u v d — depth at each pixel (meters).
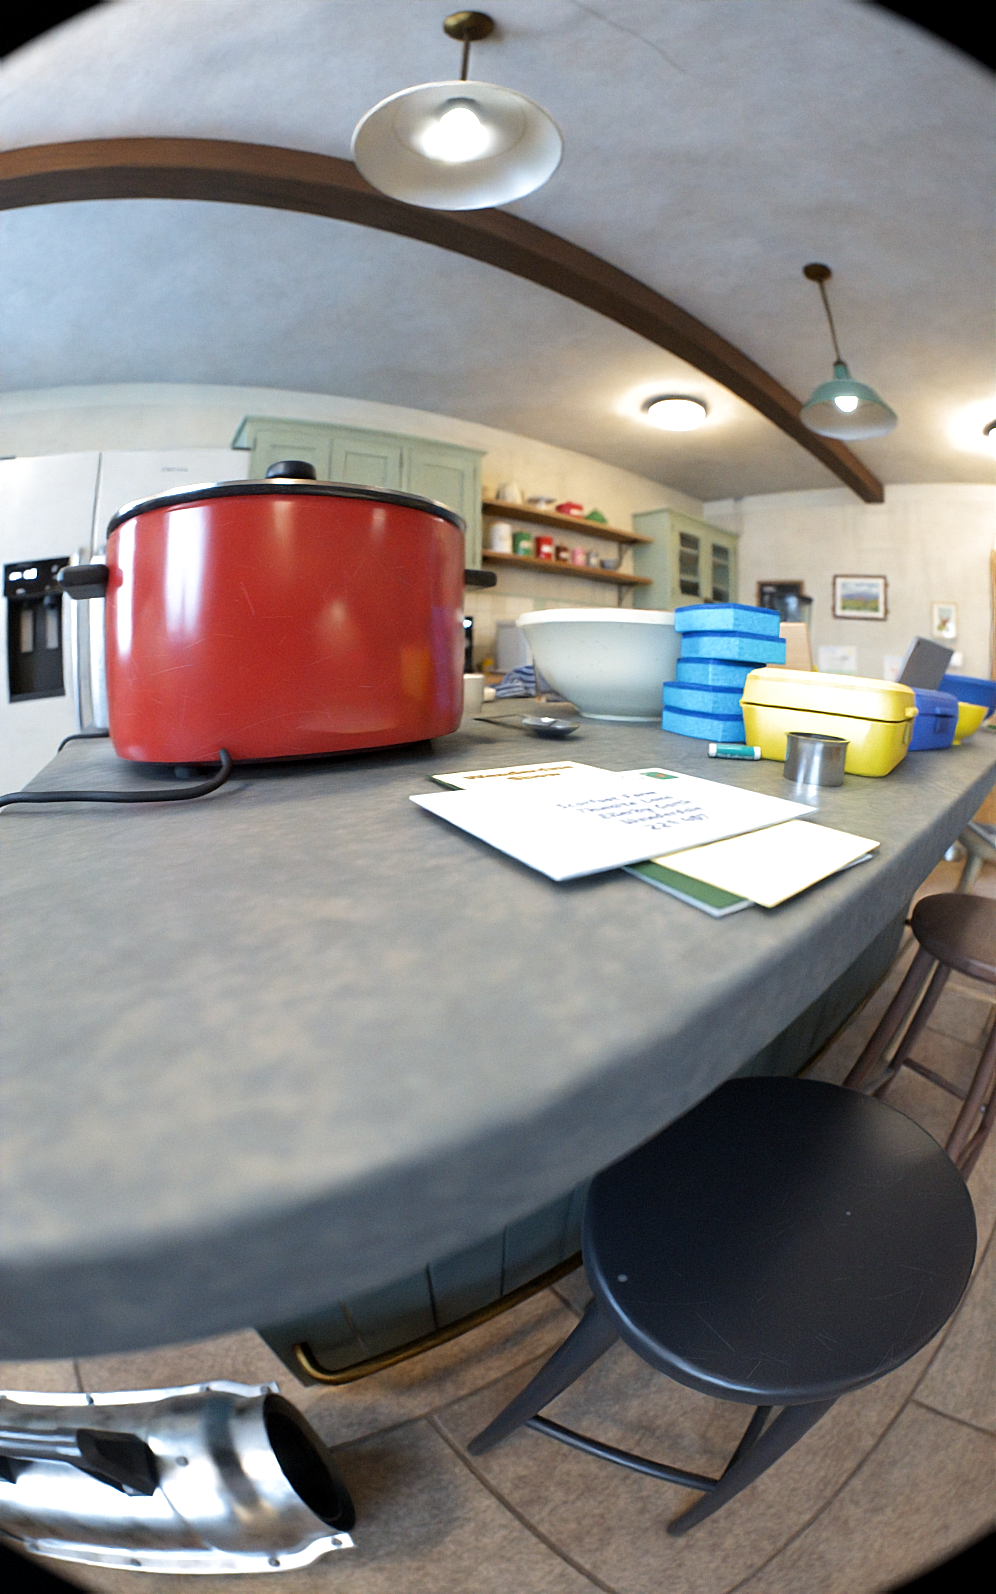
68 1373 0.347
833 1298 0.197
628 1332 0.210
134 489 1.357
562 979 0.121
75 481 1.232
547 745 0.464
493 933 0.143
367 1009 0.108
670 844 0.195
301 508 0.291
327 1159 0.068
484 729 0.567
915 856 0.220
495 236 1.021
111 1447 0.141
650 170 0.746
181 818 0.240
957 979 1.498
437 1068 0.091
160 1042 0.089
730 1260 0.248
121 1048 0.085
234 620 0.292
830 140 0.421
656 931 0.142
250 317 1.465
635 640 0.591
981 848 1.010
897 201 0.534
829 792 0.307
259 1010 0.104
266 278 1.235
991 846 0.992
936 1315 0.151
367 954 0.130
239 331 1.549
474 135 0.405
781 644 0.480
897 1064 0.876
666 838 0.202
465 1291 0.594
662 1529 0.219
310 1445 0.294
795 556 3.506
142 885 0.162
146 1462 0.155
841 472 2.507
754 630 0.475
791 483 3.209
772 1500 0.219
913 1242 0.215
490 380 2.230
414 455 2.324
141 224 0.756
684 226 0.974
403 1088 0.086
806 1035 1.111
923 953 0.672
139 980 0.109
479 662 3.160
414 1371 0.538
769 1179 0.310
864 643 3.209
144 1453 0.165
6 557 1.166
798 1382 0.146
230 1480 0.169
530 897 0.165
